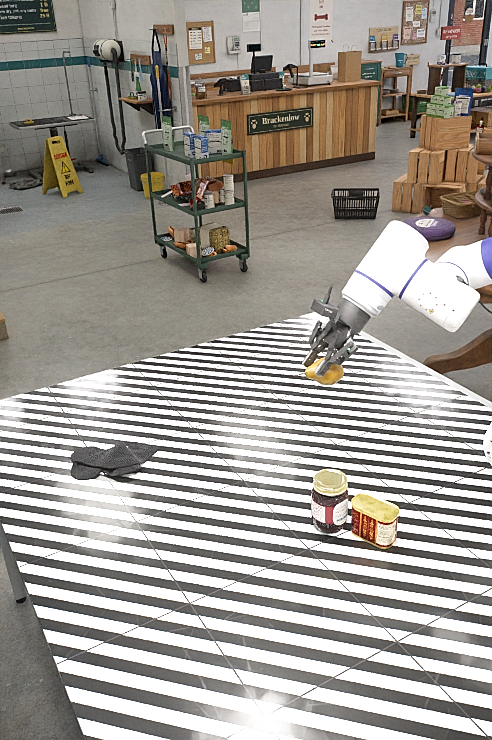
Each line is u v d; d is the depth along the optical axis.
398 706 1.118
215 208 4.822
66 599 1.350
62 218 6.728
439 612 1.285
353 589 1.343
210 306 4.607
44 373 3.843
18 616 2.298
